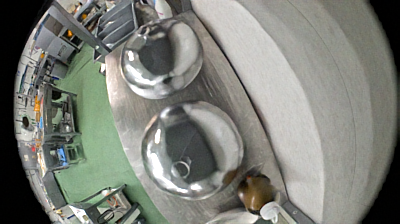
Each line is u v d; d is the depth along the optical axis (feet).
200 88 1.068
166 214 0.888
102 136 4.372
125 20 1.680
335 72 0.227
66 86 4.867
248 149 0.989
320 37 0.224
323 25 0.185
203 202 0.917
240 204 0.906
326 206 0.289
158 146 0.693
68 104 3.969
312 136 0.448
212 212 0.896
